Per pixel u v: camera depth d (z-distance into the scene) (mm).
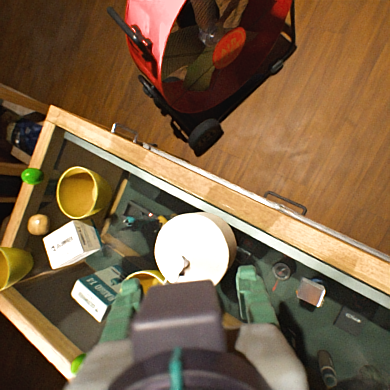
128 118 1614
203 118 1422
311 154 1208
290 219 383
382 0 1119
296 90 1242
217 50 900
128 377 72
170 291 101
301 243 376
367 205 1116
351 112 1151
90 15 1761
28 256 574
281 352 86
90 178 503
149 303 91
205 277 319
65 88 1829
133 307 171
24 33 2015
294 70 1248
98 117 1706
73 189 495
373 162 1113
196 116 1438
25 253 571
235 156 1346
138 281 203
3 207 1771
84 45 1773
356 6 1156
